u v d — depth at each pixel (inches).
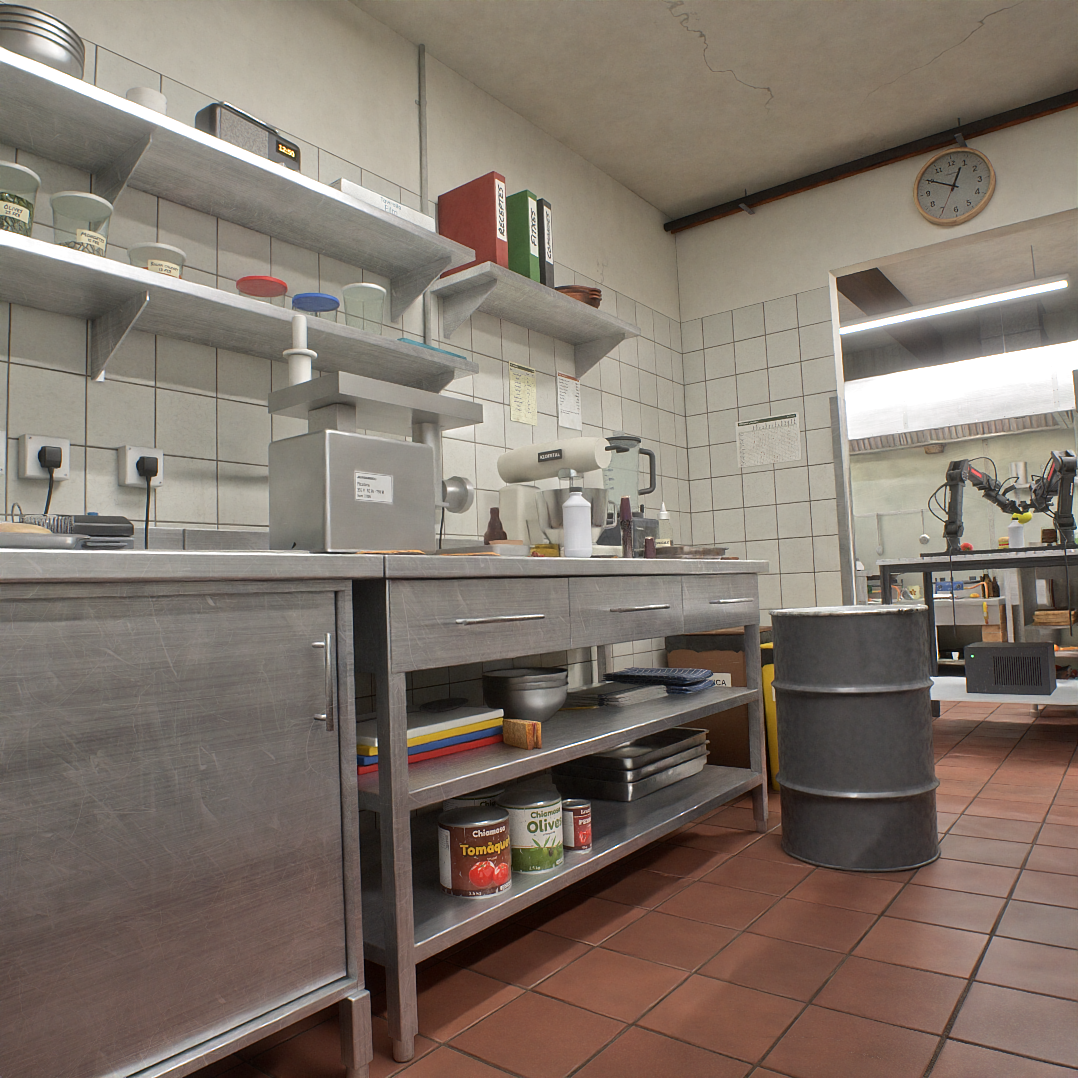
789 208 140.21
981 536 276.02
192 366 74.44
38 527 39.94
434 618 60.07
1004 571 247.99
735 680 126.80
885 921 74.97
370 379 64.54
